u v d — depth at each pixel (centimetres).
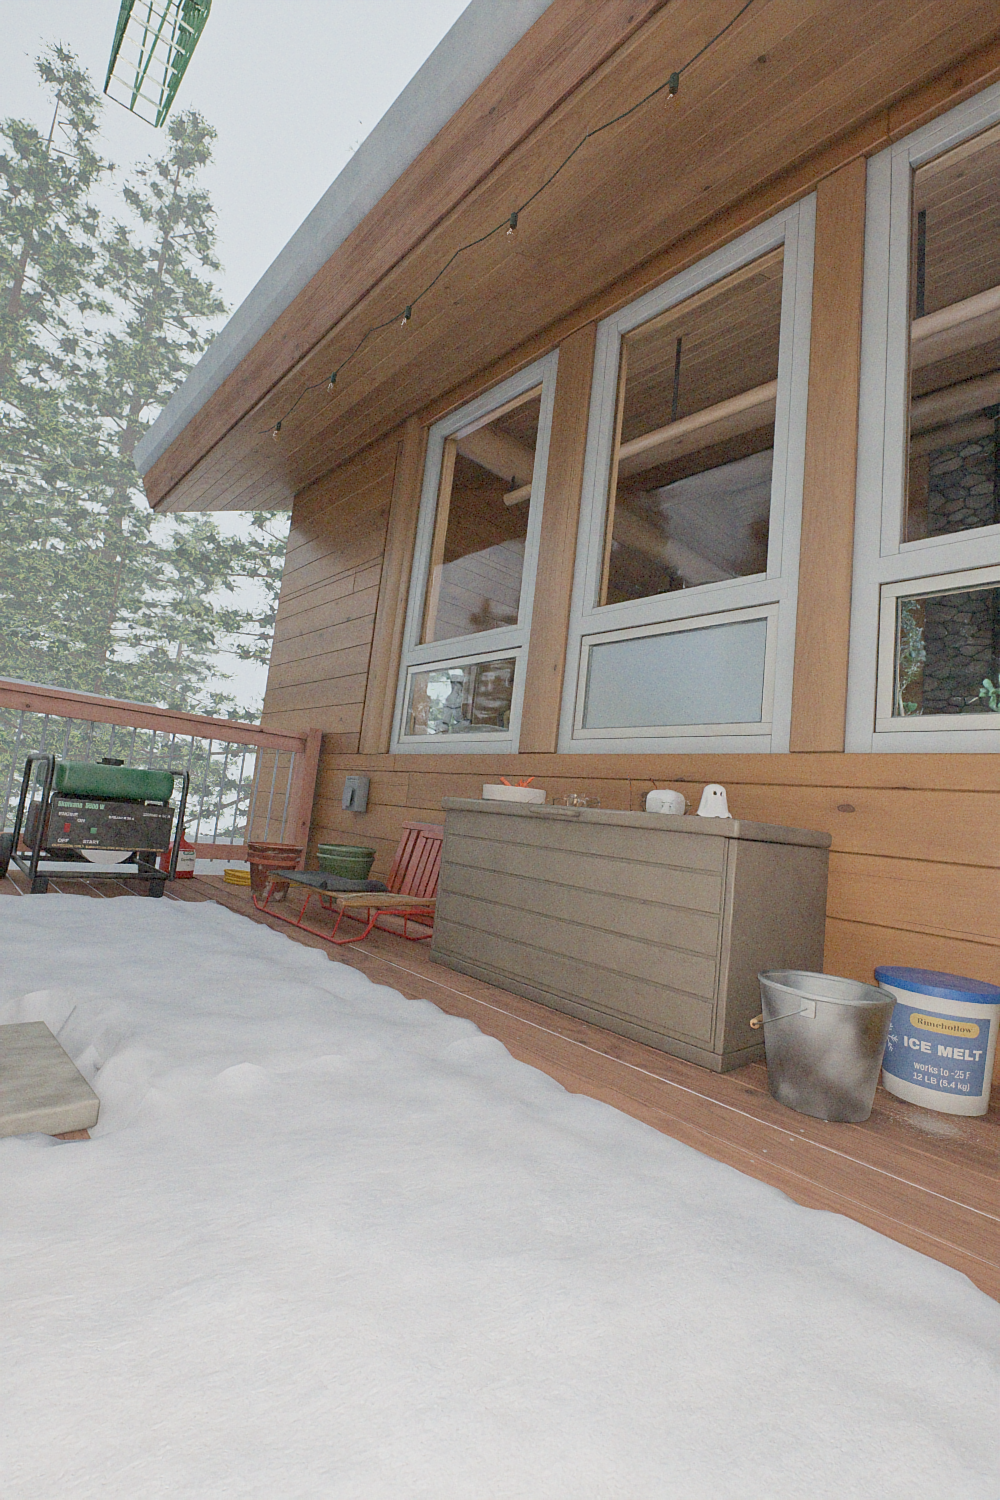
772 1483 47.1
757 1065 154.9
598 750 266.3
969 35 185.9
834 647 200.1
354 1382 52.9
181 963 162.4
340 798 407.6
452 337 316.6
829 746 196.8
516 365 340.7
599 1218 80.4
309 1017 129.0
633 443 378.3
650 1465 48.0
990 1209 98.8
